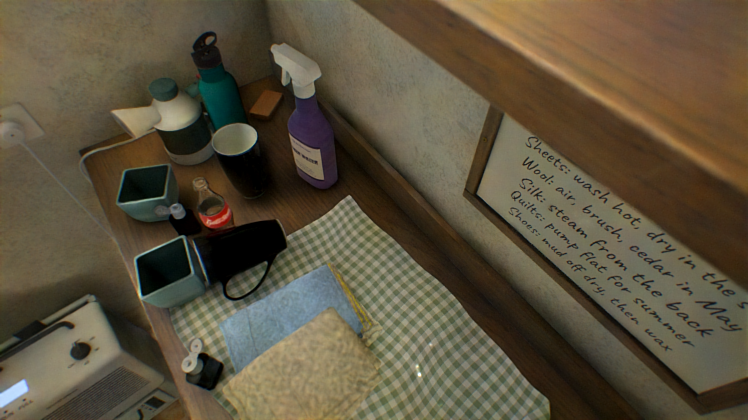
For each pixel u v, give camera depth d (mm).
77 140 931
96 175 884
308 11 830
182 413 1400
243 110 829
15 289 1092
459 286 739
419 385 637
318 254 772
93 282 1240
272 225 725
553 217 522
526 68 109
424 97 644
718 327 406
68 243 1096
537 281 632
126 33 846
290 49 671
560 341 612
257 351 627
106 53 849
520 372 652
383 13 149
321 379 613
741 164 84
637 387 560
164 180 814
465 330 689
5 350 1055
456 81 564
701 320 418
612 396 567
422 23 134
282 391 597
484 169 589
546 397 630
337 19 750
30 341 1015
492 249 693
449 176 694
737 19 118
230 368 649
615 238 458
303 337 620
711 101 96
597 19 117
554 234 536
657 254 423
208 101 771
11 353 998
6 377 1002
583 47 109
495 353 666
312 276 685
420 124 691
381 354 663
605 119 97
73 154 946
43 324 1082
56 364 1022
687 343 446
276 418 592
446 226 733
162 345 670
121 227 805
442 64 136
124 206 736
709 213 88
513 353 669
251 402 601
